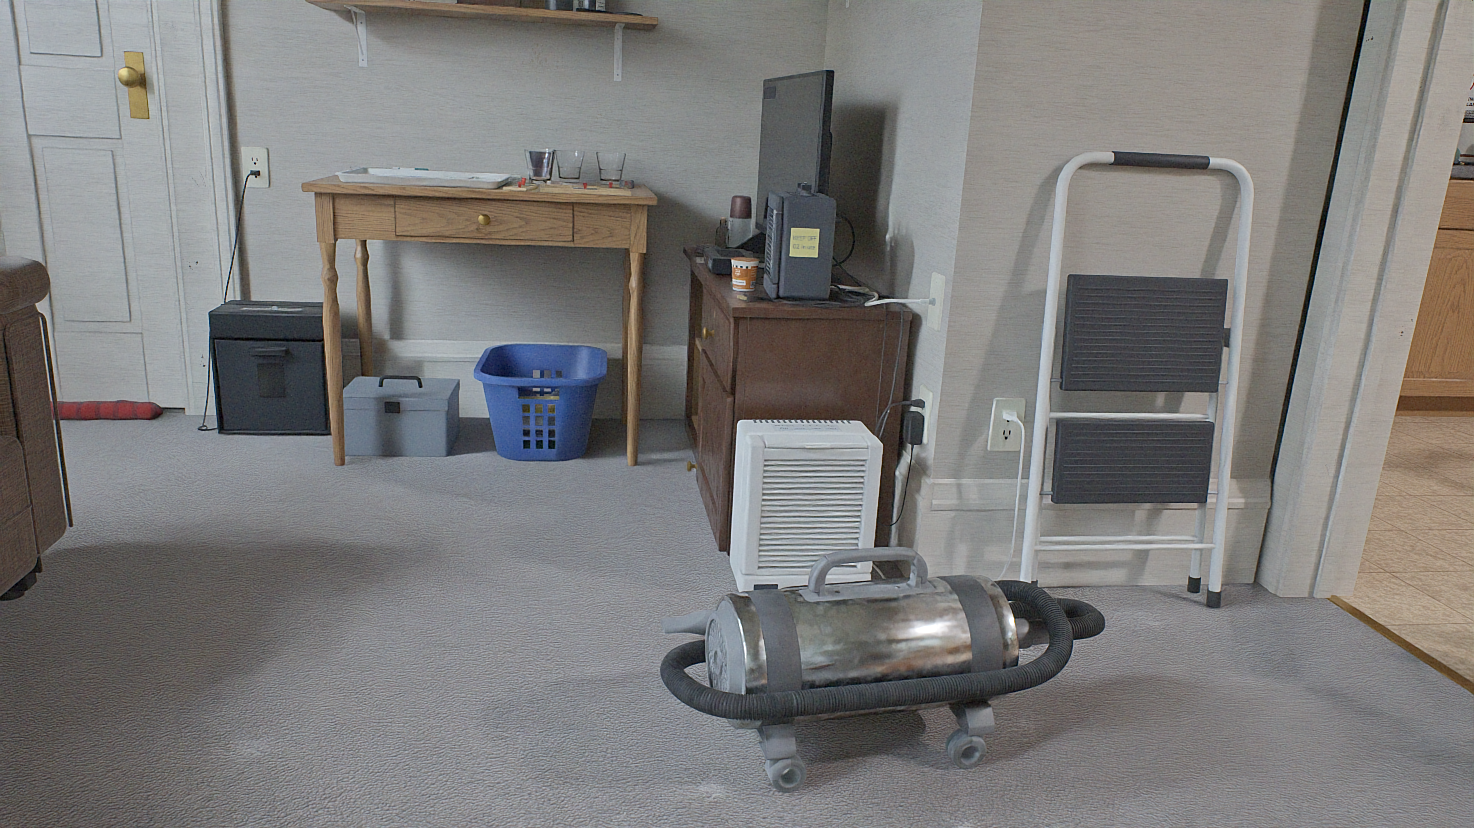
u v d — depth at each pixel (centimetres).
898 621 151.0
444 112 298.3
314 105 292.9
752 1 302.0
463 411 321.1
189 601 196.2
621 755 155.9
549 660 181.8
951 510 213.7
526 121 302.2
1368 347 208.6
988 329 206.0
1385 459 327.4
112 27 283.1
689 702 144.1
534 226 262.9
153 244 299.7
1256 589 226.1
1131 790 153.8
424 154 300.7
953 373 207.5
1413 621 214.5
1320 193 208.1
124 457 271.1
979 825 144.3
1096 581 223.4
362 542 226.4
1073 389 203.3
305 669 174.9
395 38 291.1
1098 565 222.4
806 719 149.7
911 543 219.4
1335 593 224.6
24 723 156.1
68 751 150.1
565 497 259.1
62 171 291.5
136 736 154.4
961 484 213.4
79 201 294.2
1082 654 193.6
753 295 219.5
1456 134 199.1
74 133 288.9
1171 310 204.0
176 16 280.5
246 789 143.9
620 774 151.4
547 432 280.9
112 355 306.5
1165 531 222.4
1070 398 212.7
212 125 288.0
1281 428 221.6
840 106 290.0
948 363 206.7
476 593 205.4
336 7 279.3
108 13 283.0
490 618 195.6
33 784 142.6
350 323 310.8
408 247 307.2
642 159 309.8
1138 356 204.3
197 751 151.6
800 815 144.4
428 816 140.3
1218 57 197.5
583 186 274.8
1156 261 207.1
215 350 287.1
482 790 146.2
